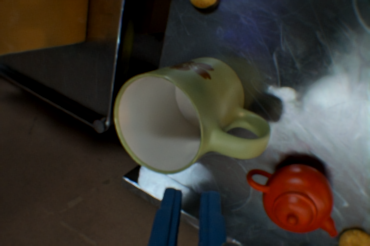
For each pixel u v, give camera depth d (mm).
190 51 344
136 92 286
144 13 553
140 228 378
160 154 299
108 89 472
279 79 304
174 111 366
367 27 244
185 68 267
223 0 304
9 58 593
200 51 338
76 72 497
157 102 336
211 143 247
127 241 354
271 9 283
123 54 427
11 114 550
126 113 286
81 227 356
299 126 310
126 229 371
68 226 351
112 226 370
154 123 327
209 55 334
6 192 372
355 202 305
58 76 525
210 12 316
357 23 248
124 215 392
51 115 583
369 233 307
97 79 477
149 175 424
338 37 261
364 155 284
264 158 344
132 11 402
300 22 274
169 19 343
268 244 350
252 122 301
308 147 313
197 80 253
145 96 309
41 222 345
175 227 134
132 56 846
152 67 824
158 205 390
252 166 356
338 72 272
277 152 333
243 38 308
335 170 305
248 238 353
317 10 262
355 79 265
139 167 436
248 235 358
